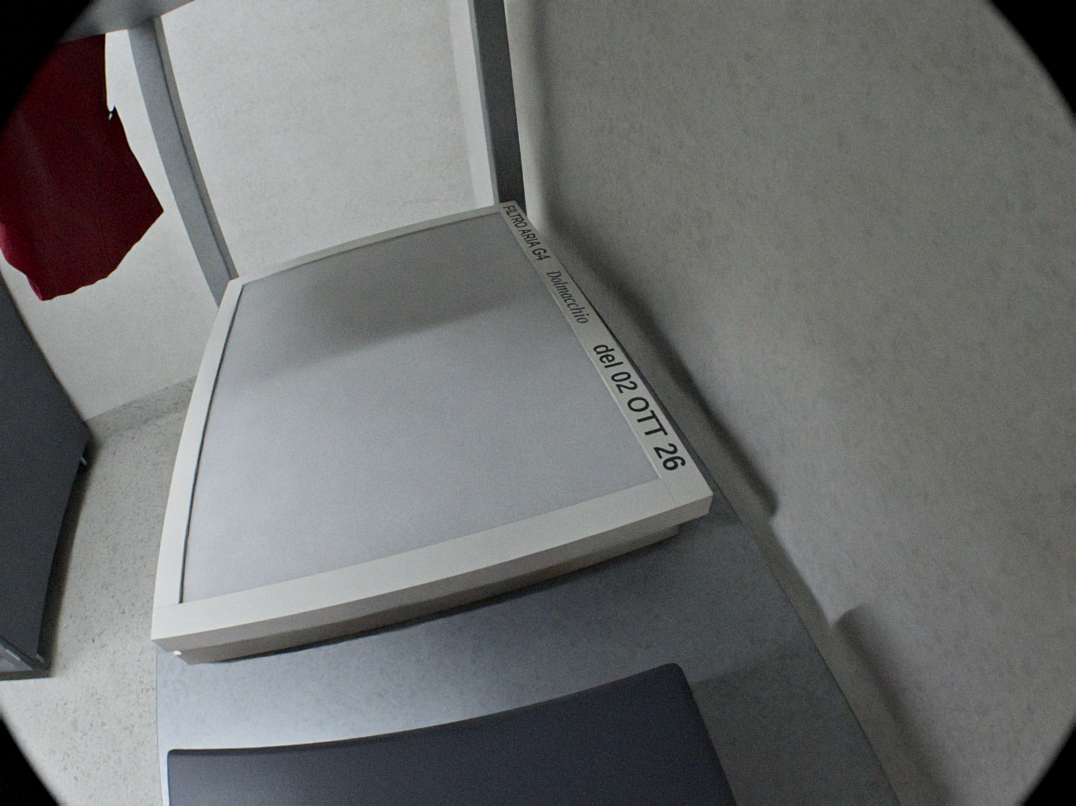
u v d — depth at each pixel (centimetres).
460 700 27.4
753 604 29.9
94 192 32.5
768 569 31.4
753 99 24.2
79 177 29.8
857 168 19.3
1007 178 11.9
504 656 29.2
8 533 75.6
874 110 16.8
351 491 32.0
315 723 26.4
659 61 31.2
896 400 21.6
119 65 70.5
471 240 53.4
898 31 13.4
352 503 31.3
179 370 127.1
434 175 118.7
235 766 14.3
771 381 32.1
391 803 13.8
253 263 117.0
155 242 102.5
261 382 40.5
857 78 16.8
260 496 32.1
